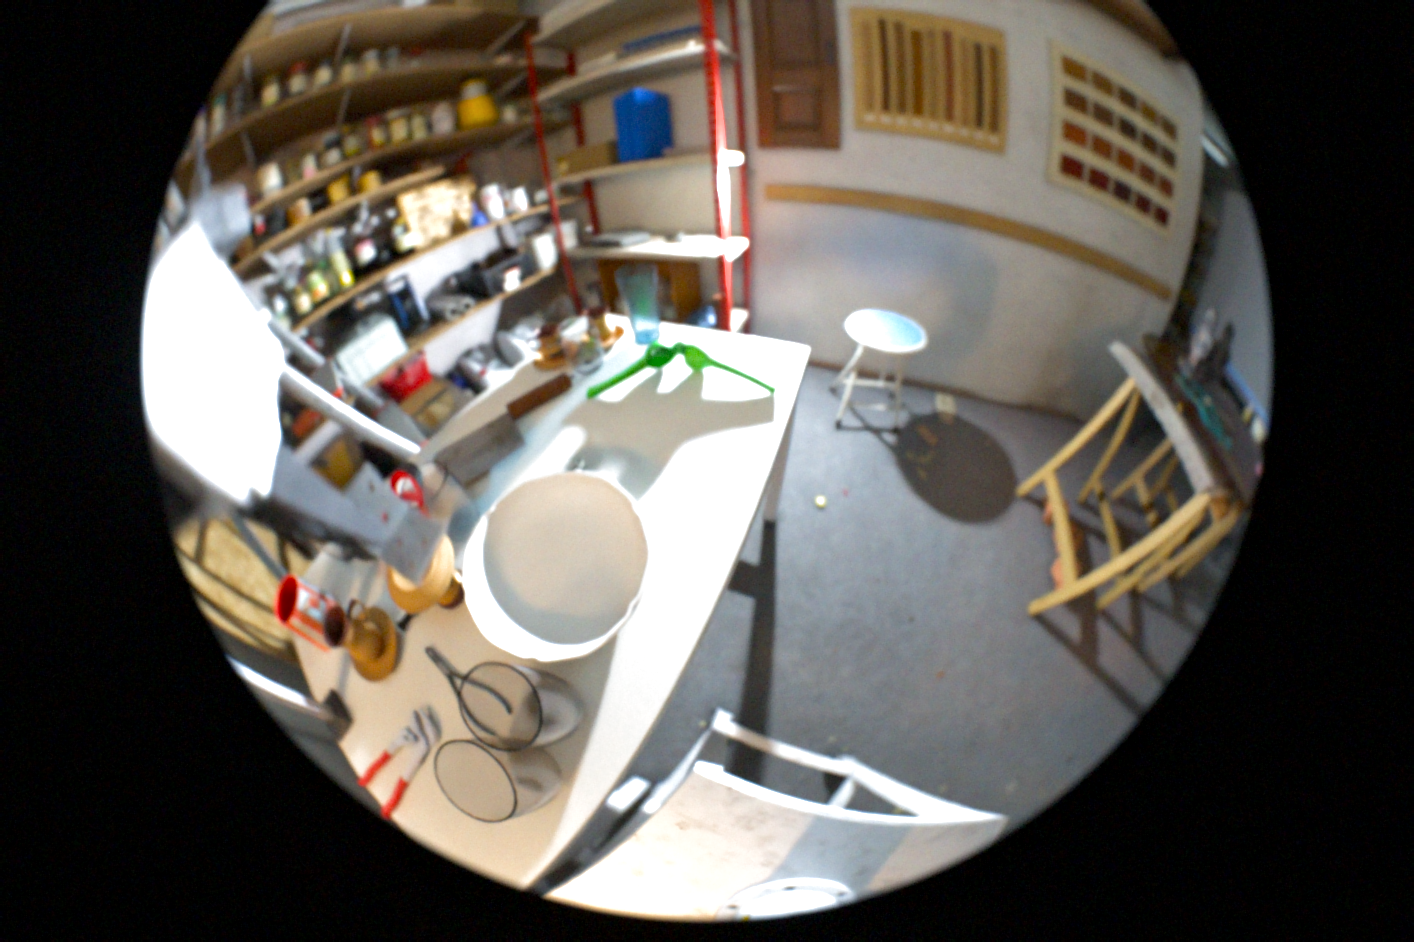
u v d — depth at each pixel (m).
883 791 0.138
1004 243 0.959
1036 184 0.751
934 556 0.797
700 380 0.577
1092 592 0.403
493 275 1.350
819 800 0.243
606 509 0.352
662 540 0.334
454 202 1.179
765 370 0.588
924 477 1.061
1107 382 0.883
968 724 0.296
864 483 1.095
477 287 1.327
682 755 0.405
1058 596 0.424
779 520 1.019
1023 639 0.436
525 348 1.514
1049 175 0.689
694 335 0.711
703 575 0.297
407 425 0.620
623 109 1.059
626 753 0.136
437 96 0.918
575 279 2.189
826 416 1.412
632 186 1.590
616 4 0.808
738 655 0.656
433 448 0.452
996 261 1.017
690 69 1.090
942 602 0.659
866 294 1.402
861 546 0.891
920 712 0.395
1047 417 1.154
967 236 1.035
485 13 0.690
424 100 0.883
